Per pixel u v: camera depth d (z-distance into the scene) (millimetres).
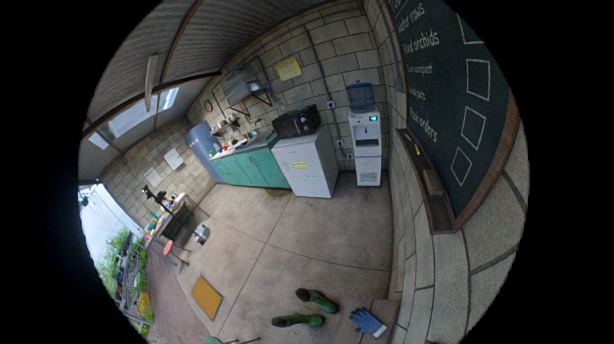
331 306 733
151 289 966
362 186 1675
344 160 1912
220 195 2869
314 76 1230
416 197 567
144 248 2259
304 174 1538
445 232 207
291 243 1394
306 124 1288
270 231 1617
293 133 1422
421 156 437
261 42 1034
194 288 1082
